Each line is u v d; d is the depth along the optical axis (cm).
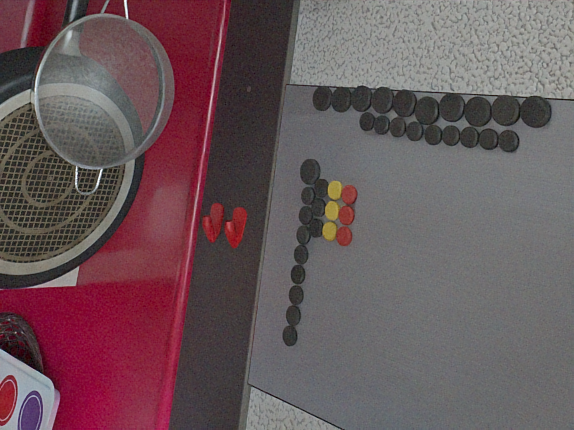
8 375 135.3
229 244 112.0
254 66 116.3
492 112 85.7
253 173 111.6
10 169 87.0
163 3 135.0
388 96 96.2
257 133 112.7
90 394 125.9
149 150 128.8
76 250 94.0
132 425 117.1
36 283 91.7
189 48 127.0
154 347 117.4
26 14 165.2
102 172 94.8
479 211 85.3
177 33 130.2
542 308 78.4
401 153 94.1
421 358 86.7
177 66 128.3
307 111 106.5
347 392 92.6
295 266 101.3
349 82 103.5
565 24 83.8
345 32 105.8
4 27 162.1
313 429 96.1
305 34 111.2
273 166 109.2
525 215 81.5
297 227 103.4
